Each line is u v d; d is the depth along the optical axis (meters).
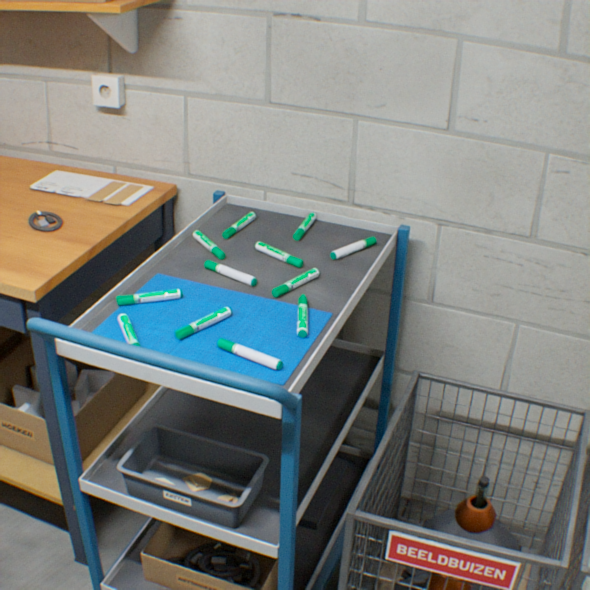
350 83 1.821
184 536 1.965
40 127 2.205
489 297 1.948
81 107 2.123
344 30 1.764
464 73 1.713
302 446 1.767
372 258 1.792
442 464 2.243
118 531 2.188
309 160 1.954
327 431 1.814
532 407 2.049
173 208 2.167
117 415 2.228
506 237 1.861
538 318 1.925
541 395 2.021
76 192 2.029
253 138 1.980
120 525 2.209
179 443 1.681
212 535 1.531
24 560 2.060
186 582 1.779
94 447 2.136
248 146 1.996
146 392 2.370
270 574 1.754
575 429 2.031
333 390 1.949
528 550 2.072
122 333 1.492
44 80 2.126
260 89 1.911
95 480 1.638
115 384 2.183
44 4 1.714
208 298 1.614
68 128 2.171
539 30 1.605
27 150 2.264
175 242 1.810
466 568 1.479
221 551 1.910
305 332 1.492
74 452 1.578
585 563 1.399
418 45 1.720
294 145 1.949
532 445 2.104
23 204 1.974
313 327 1.535
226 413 1.857
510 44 1.645
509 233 1.852
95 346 1.298
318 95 1.864
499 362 2.022
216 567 1.853
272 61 1.864
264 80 1.896
